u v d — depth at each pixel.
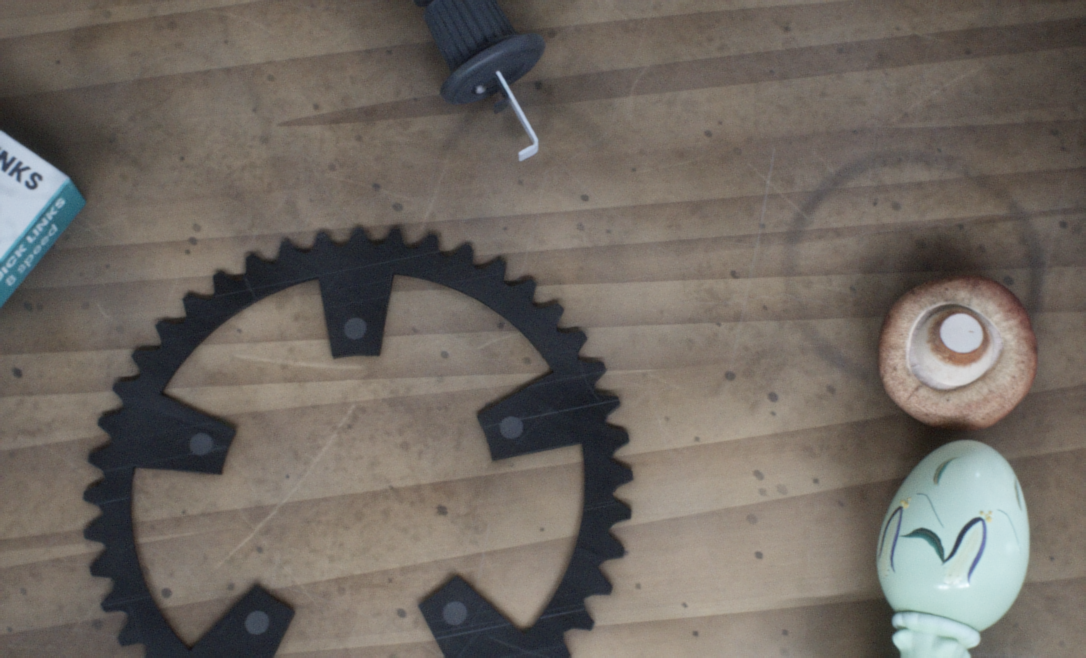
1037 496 0.677
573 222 0.722
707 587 0.676
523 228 0.723
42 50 0.761
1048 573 0.668
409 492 0.694
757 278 0.710
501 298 0.712
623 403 0.699
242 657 0.678
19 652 0.687
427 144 0.736
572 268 0.716
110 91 0.753
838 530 0.678
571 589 0.676
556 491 0.690
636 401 0.699
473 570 0.684
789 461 0.687
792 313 0.705
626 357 0.704
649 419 0.696
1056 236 0.706
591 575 0.677
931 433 0.687
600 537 0.681
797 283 0.708
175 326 0.718
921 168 0.718
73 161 0.745
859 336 0.700
